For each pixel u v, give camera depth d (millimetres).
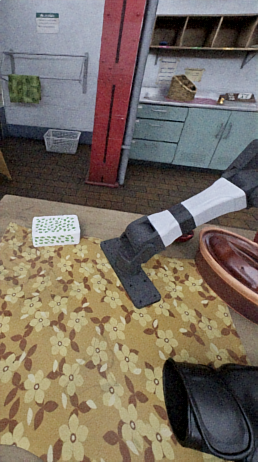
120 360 392
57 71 2949
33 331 426
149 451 310
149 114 2448
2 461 299
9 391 352
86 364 385
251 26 2186
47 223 625
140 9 1565
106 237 655
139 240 469
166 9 2409
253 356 412
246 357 408
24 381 363
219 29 2410
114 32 1664
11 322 438
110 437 318
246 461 282
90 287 511
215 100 2561
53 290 501
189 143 2532
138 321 450
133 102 1948
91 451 307
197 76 2678
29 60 2941
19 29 2770
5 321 439
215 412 299
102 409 340
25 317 447
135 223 506
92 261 576
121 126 2035
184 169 2784
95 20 2575
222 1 2303
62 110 3221
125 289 505
